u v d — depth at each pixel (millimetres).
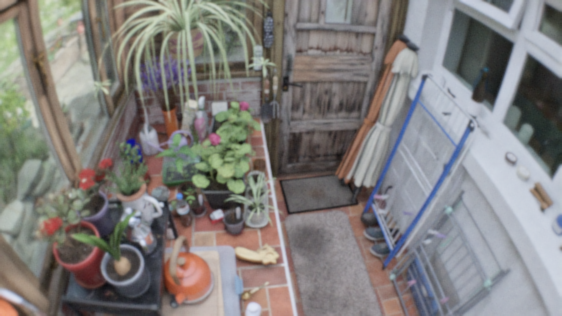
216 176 1699
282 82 2282
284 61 2180
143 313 828
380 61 2283
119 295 840
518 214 1092
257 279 1382
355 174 2427
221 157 1694
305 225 2410
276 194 2658
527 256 996
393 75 2038
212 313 1039
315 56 2196
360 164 2370
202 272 1042
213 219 1608
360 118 2593
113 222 1061
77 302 758
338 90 2423
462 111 1489
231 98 2275
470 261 1499
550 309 788
